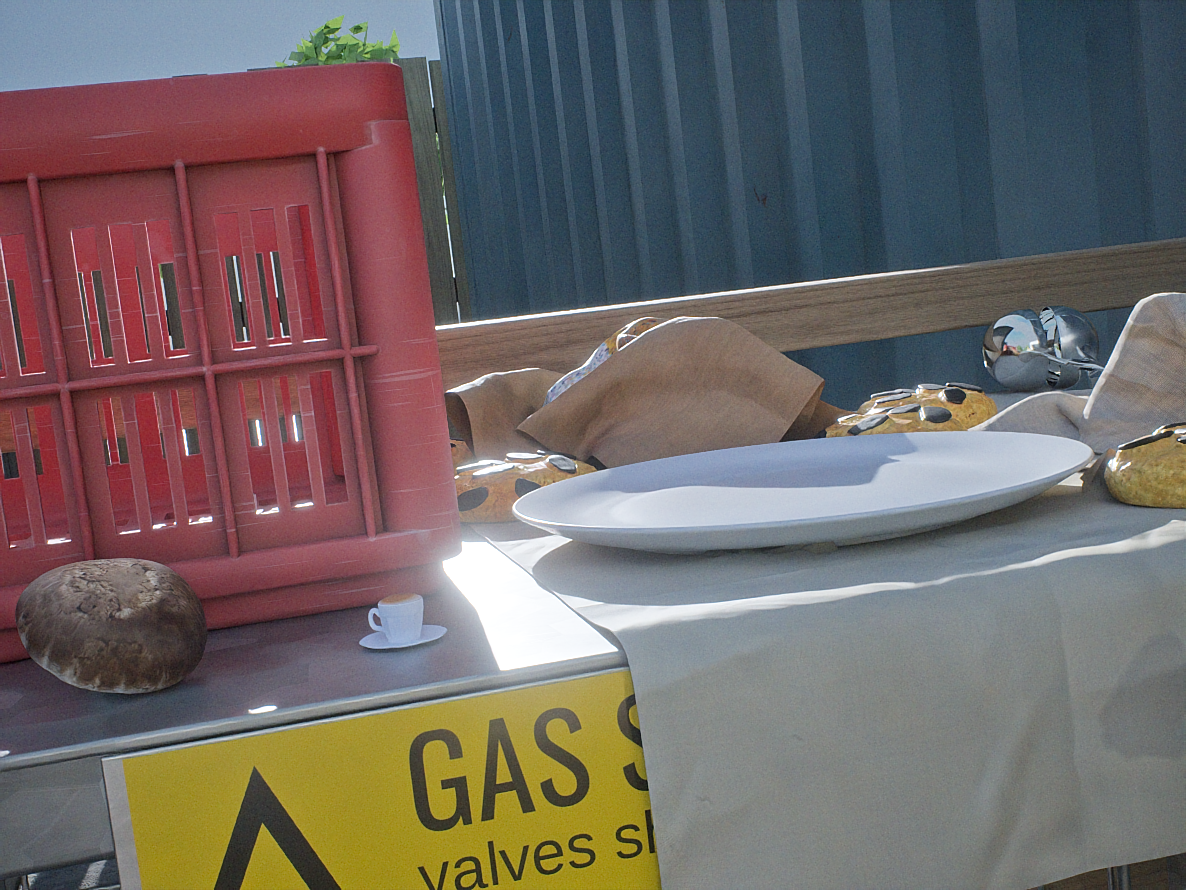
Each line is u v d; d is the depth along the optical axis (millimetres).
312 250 738
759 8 2251
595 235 3362
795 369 698
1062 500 532
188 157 458
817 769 398
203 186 466
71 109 450
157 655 399
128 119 453
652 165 2833
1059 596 415
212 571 470
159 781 365
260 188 470
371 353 475
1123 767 420
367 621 467
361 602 488
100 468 466
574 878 392
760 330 947
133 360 737
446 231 5396
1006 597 412
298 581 476
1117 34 1410
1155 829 424
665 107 2766
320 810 375
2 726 388
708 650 394
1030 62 1510
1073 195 1497
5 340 457
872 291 963
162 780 365
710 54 2493
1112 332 1484
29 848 373
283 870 374
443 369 902
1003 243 1598
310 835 375
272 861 373
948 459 604
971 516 484
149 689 402
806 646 398
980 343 1745
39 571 465
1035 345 900
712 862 393
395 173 473
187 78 456
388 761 378
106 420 737
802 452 654
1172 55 1284
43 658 393
